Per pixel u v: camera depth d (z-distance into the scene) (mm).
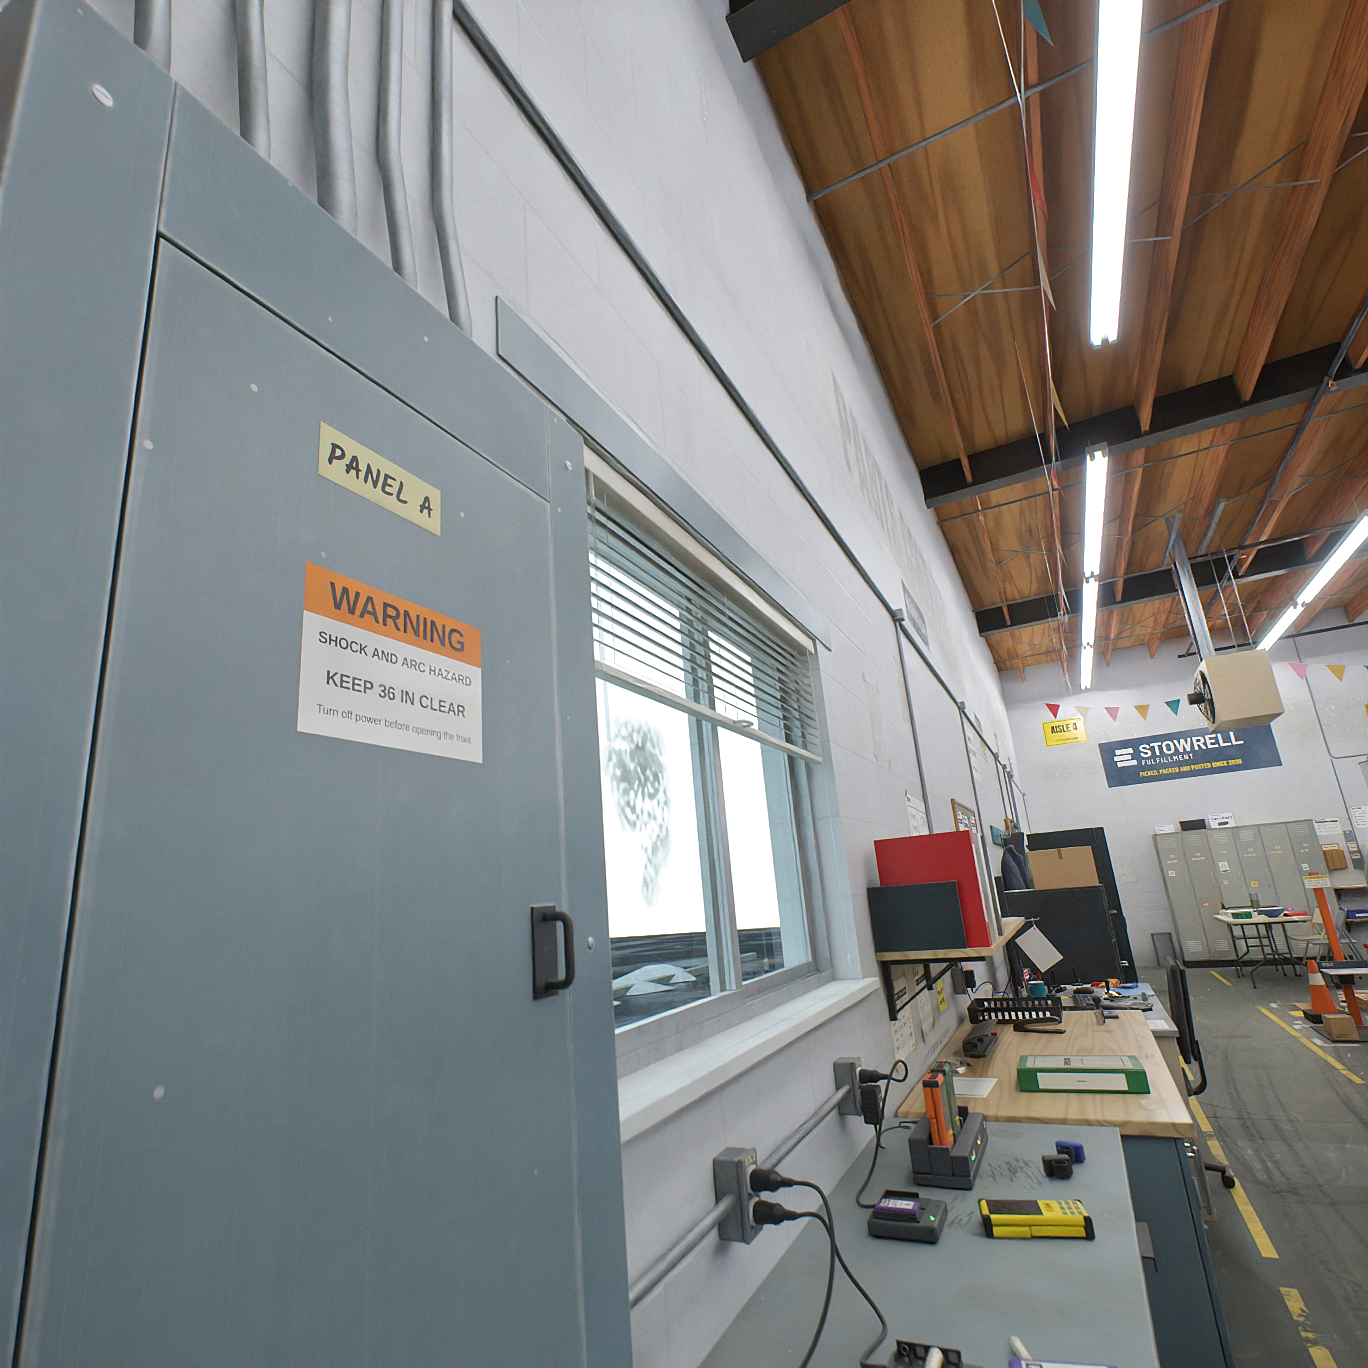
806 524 2290
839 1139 1522
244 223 486
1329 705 10634
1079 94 3343
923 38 3068
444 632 579
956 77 3228
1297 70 3319
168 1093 353
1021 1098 1907
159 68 452
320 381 518
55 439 363
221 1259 359
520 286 1040
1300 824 10155
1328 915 6429
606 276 1308
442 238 860
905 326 4648
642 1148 908
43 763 334
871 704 2648
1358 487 6722
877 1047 1893
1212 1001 7898
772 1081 1284
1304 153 3684
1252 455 6495
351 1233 420
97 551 370
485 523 651
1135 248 4205
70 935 333
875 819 2360
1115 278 3620
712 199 2036
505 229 1033
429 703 550
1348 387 5094
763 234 2538
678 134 1866
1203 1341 1560
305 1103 411
